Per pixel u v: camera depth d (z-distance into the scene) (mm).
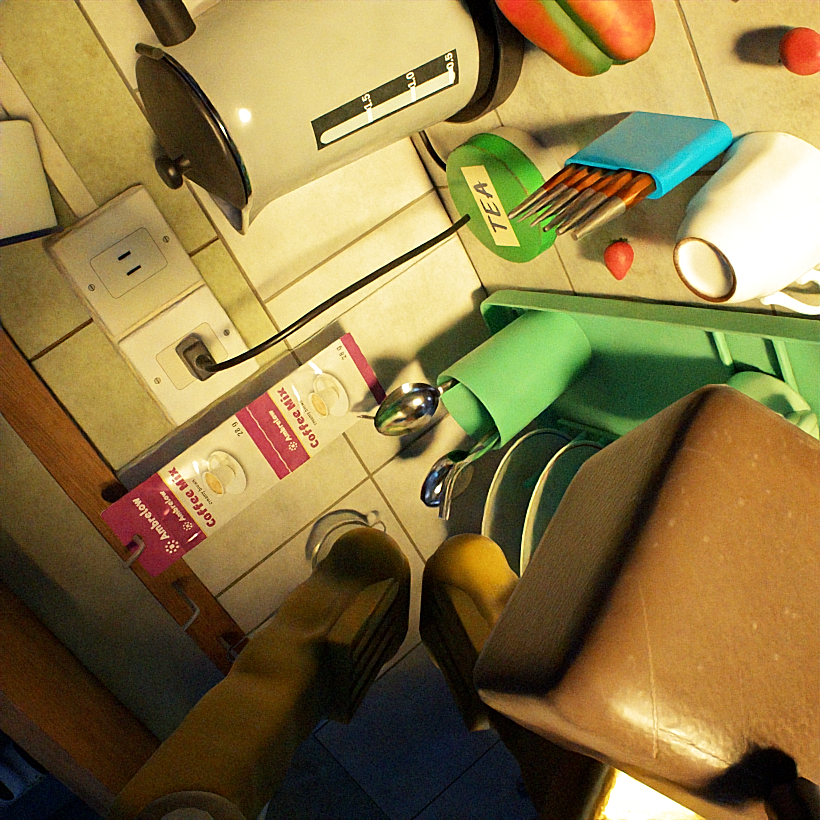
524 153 572
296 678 153
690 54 428
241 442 647
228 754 131
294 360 713
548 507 699
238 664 155
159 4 442
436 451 809
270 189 507
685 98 451
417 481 805
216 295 677
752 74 405
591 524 54
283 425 665
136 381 659
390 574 184
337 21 469
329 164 523
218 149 464
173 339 622
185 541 644
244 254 670
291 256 691
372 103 497
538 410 683
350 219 710
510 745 156
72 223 607
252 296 693
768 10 372
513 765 968
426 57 499
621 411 720
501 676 54
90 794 491
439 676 876
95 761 514
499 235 632
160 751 131
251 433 653
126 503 613
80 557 666
